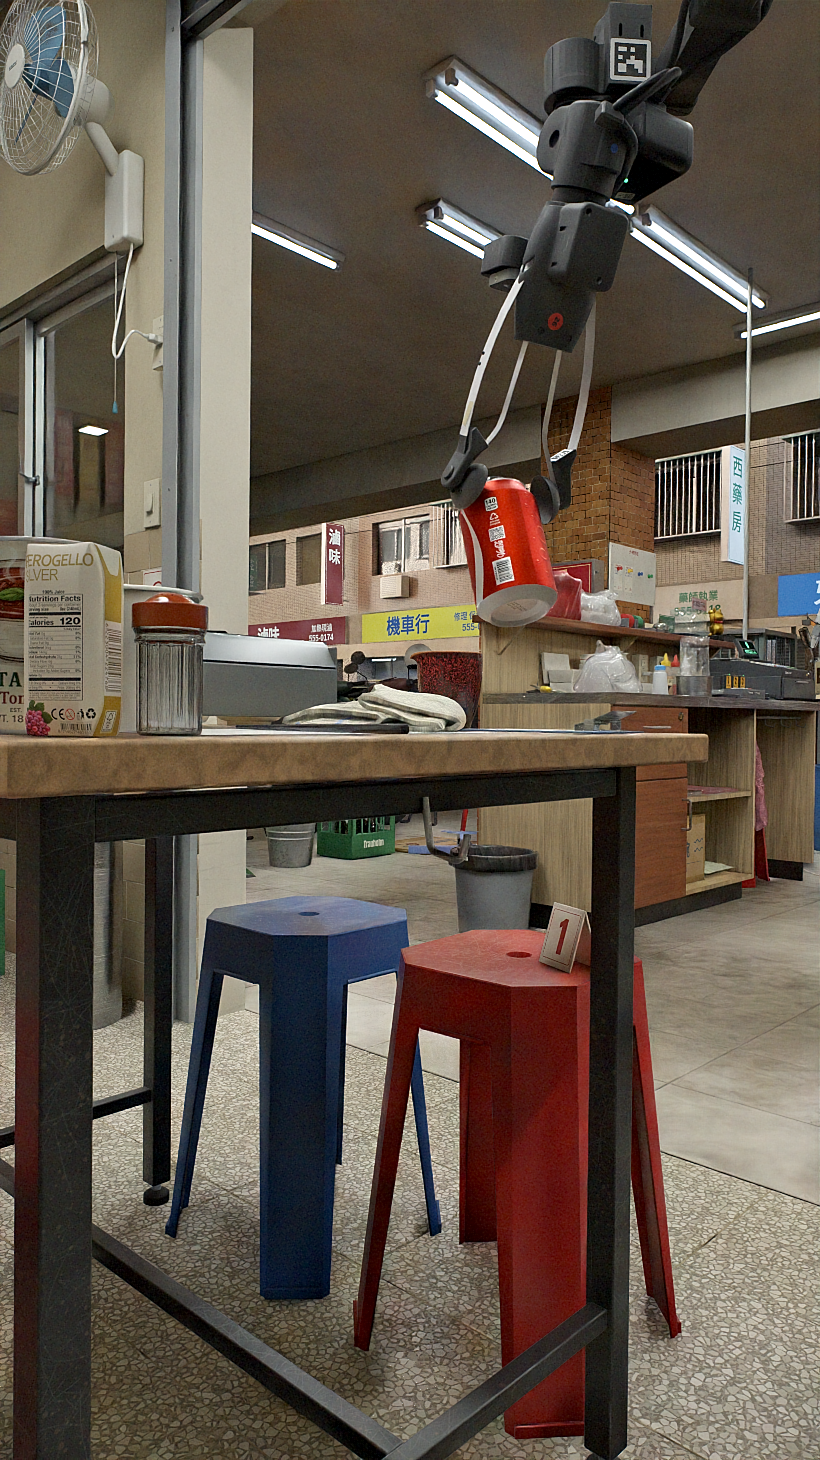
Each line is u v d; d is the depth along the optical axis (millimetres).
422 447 7819
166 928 1525
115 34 2686
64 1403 545
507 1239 1062
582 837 3440
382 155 3956
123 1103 1483
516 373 775
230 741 554
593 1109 974
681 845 3703
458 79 3398
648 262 4854
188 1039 2305
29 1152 540
